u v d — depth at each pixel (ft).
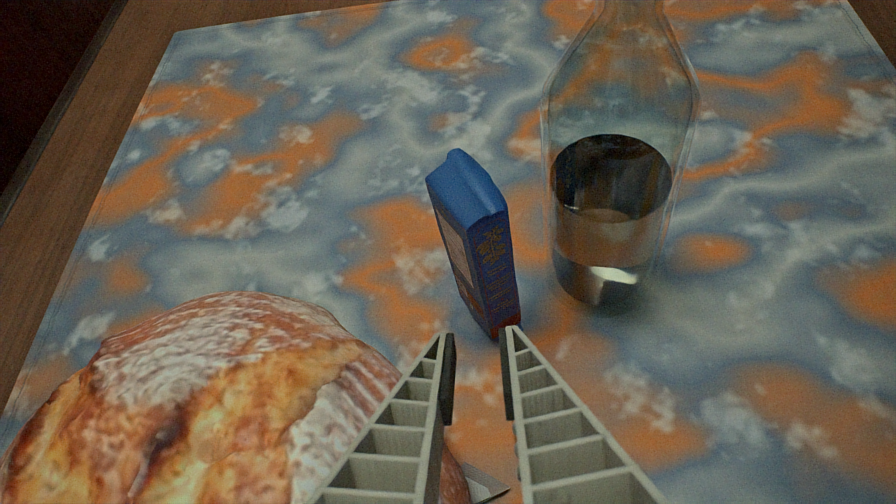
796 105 1.210
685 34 1.393
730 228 1.069
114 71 1.722
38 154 1.552
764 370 0.912
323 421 0.662
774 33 1.346
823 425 0.852
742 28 1.373
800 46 1.308
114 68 1.731
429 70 1.473
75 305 1.223
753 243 1.043
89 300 1.224
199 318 0.821
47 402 0.743
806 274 0.992
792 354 0.919
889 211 1.034
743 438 0.861
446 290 1.093
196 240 1.271
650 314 0.998
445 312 1.067
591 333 0.997
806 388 0.886
